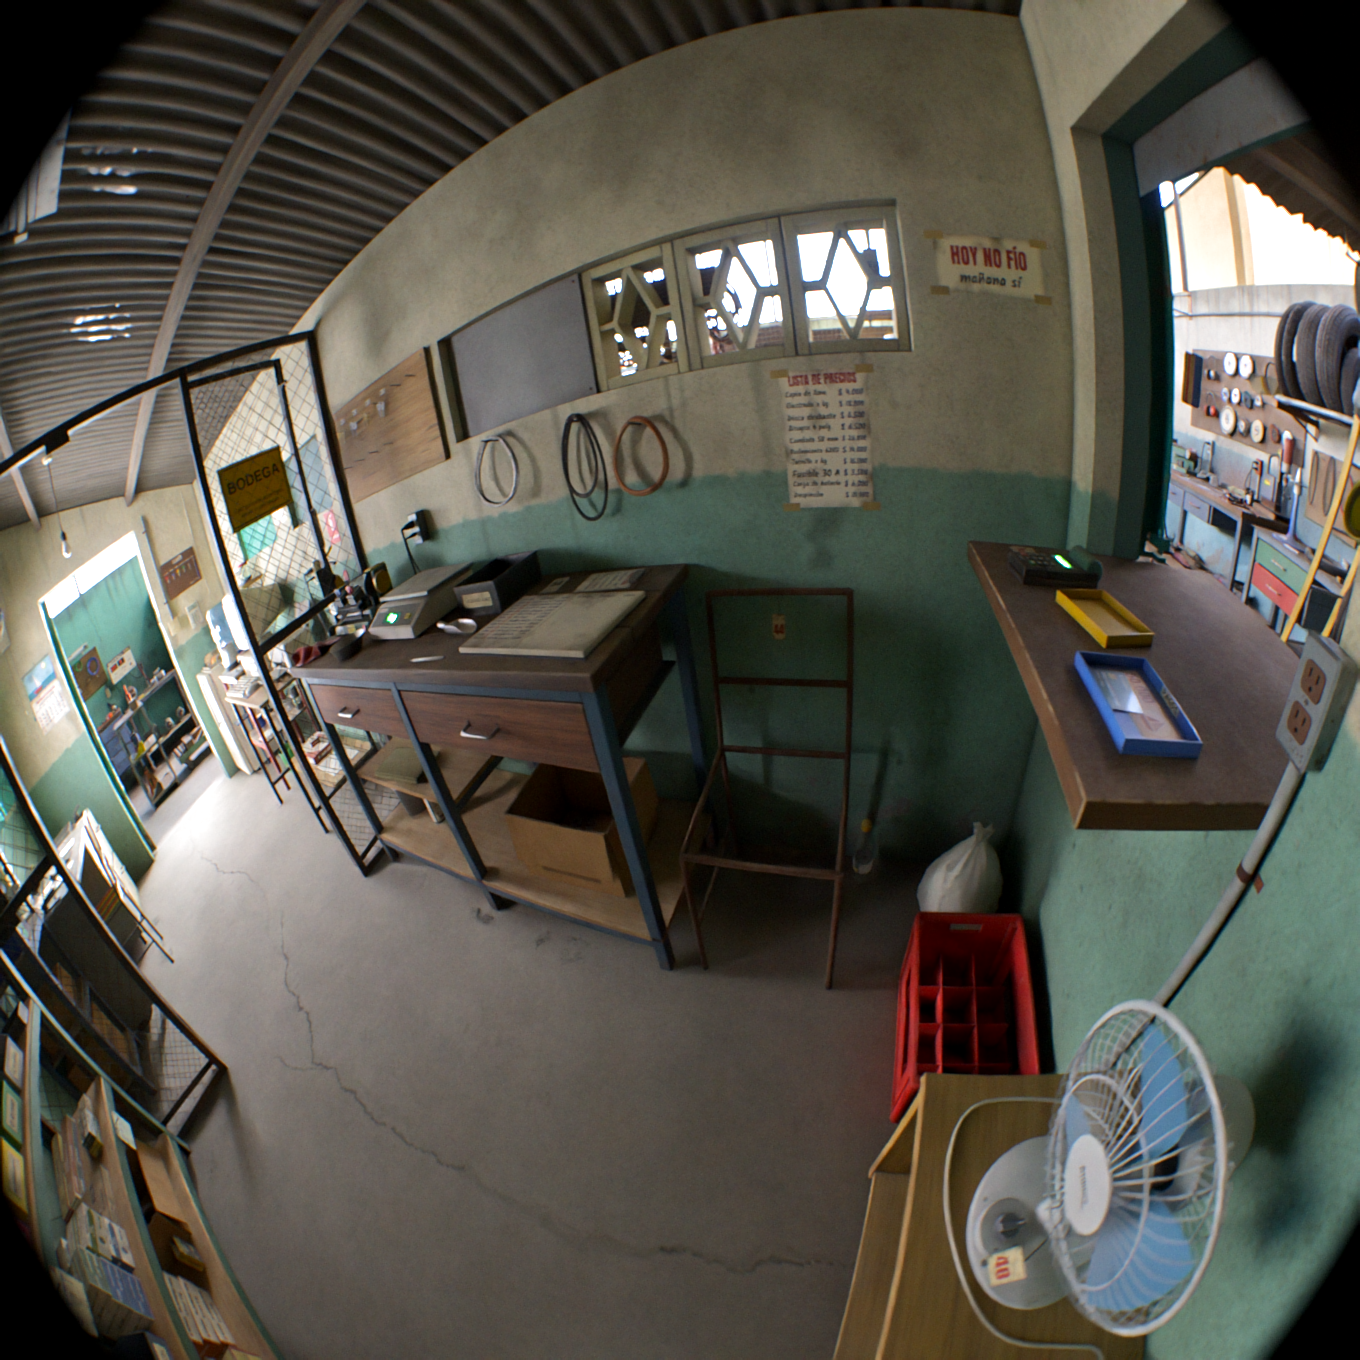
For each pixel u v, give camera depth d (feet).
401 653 3.949
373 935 5.165
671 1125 3.289
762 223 2.739
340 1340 1.437
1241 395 4.694
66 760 4.381
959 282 2.360
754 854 5.499
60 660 4.332
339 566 6.158
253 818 7.685
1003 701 3.715
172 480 6.550
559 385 3.919
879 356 2.869
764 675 4.518
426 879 5.898
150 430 4.130
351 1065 3.708
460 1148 3.139
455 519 4.922
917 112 1.778
